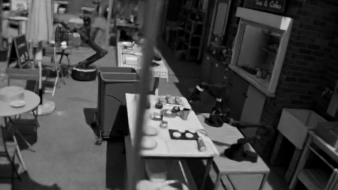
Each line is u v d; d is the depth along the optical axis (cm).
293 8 316.6
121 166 305.9
